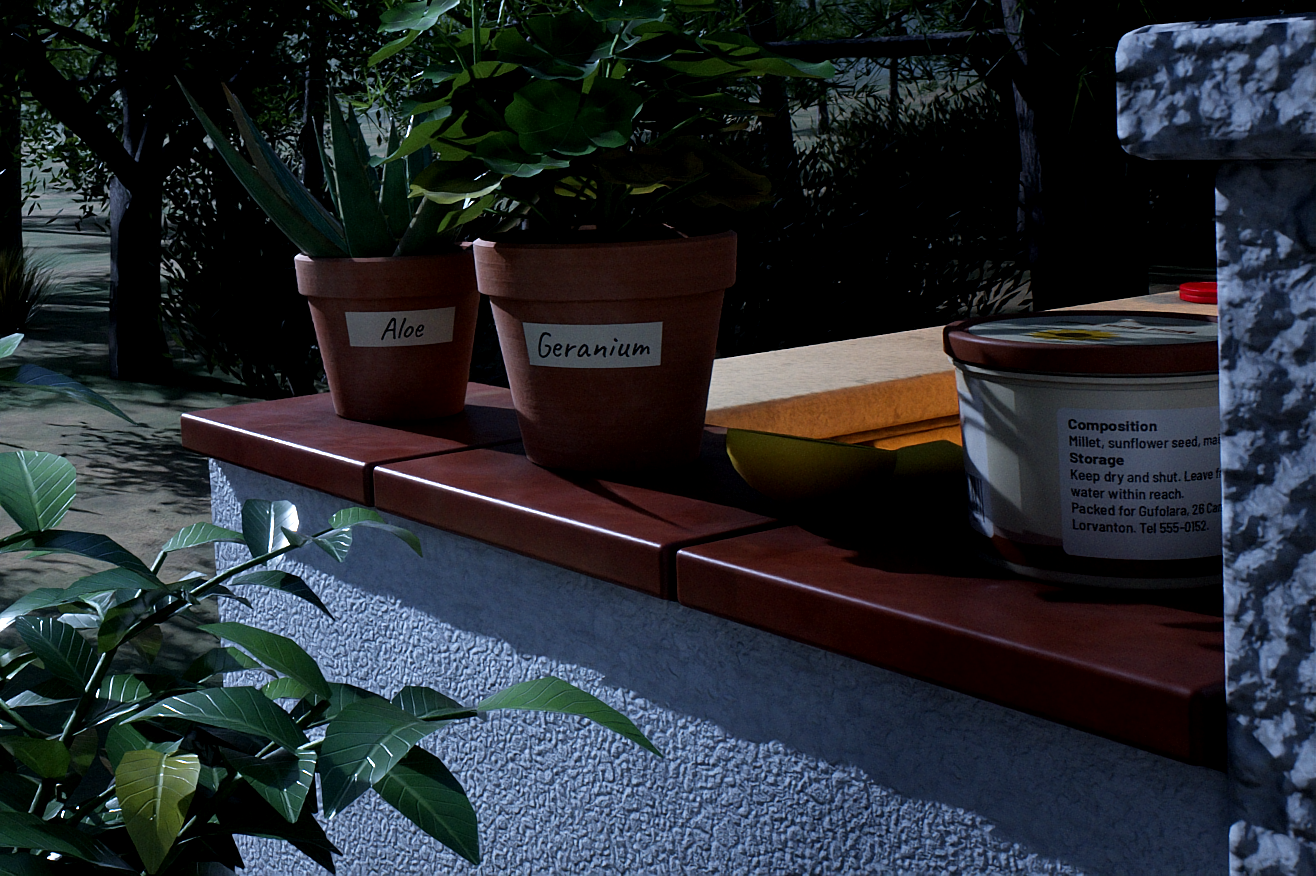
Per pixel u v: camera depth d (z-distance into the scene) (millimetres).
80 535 664
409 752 608
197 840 668
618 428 849
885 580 647
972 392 651
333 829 1014
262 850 1098
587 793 801
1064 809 577
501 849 865
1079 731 568
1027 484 630
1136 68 502
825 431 1110
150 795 653
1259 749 503
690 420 858
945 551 681
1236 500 503
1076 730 569
